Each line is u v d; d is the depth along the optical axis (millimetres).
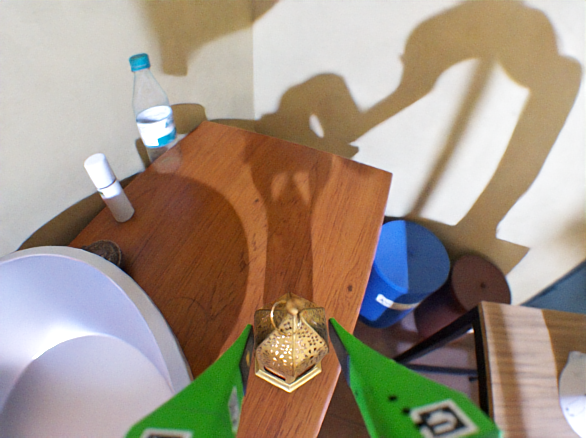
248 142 548
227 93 701
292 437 227
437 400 82
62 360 240
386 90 677
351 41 615
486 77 536
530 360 362
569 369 332
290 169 498
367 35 589
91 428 200
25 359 222
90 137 364
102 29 302
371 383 103
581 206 620
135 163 484
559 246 751
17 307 209
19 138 252
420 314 1043
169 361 159
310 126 860
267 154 524
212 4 491
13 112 233
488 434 60
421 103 662
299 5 588
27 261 197
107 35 315
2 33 184
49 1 214
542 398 315
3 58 197
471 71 544
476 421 66
